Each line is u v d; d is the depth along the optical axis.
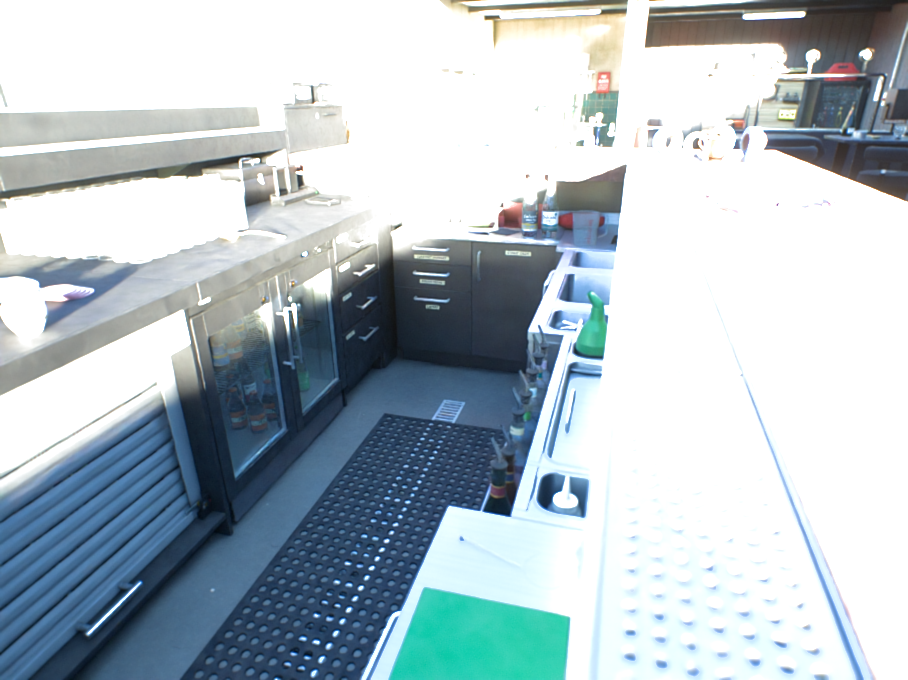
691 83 8.295
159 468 1.751
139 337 1.473
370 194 2.959
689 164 2.477
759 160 2.596
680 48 8.168
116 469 1.600
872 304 0.811
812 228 1.275
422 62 6.210
